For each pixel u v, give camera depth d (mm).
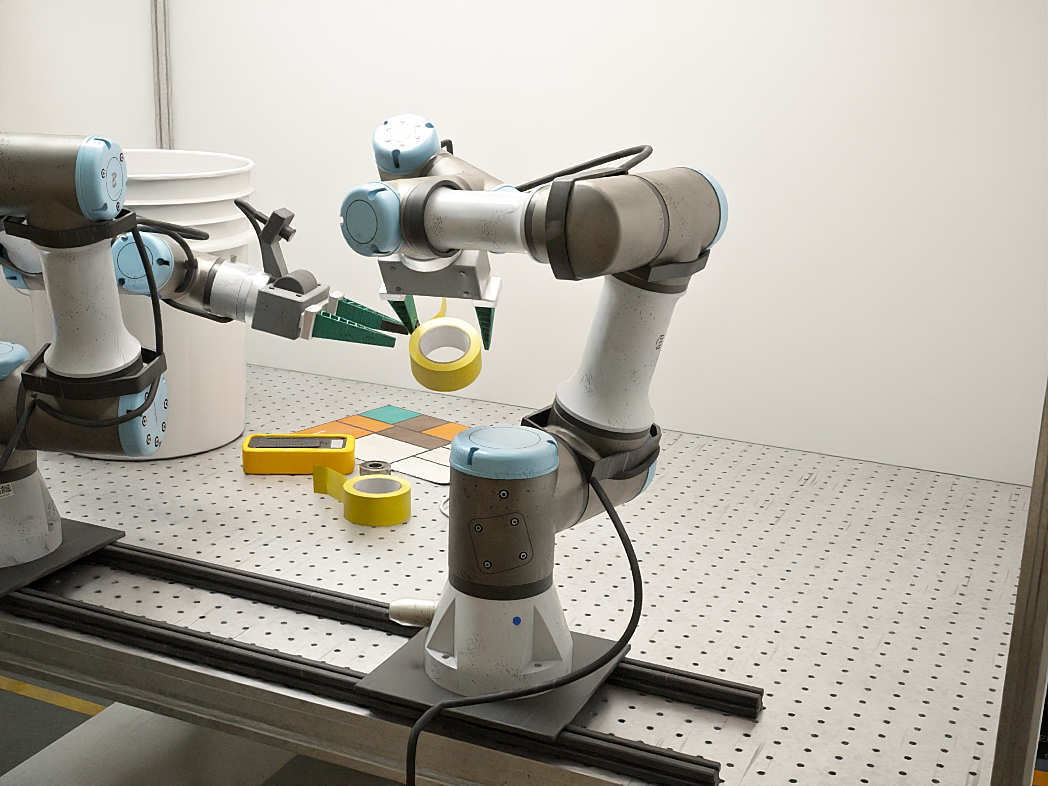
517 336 2002
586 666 1059
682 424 1928
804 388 1842
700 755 1089
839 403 1827
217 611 1315
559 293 1958
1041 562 879
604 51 1845
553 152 1910
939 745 1116
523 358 2007
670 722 1138
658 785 1044
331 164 2062
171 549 1460
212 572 1356
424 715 1062
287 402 2010
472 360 1451
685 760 1045
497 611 1108
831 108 1740
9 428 1308
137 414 1290
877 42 1698
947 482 1758
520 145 1928
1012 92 1649
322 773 1593
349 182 2057
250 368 2189
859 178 1747
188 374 1723
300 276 1479
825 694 1194
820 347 1820
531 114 1910
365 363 2122
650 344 1142
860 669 1242
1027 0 1618
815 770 1073
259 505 1596
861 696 1193
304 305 1449
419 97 1975
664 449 1853
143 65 2109
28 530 1347
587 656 1192
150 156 1893
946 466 1789
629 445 1172
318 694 1164
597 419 1156
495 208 1084
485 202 1093
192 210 1666
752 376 1869
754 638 1297
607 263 1018
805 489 1713
